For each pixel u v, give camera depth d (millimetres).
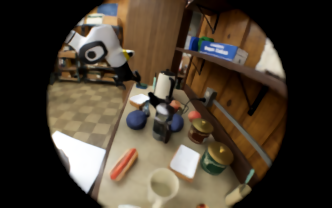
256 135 366
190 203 294
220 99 602
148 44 1718
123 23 2470
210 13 690
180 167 375
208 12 682
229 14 543
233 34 519
